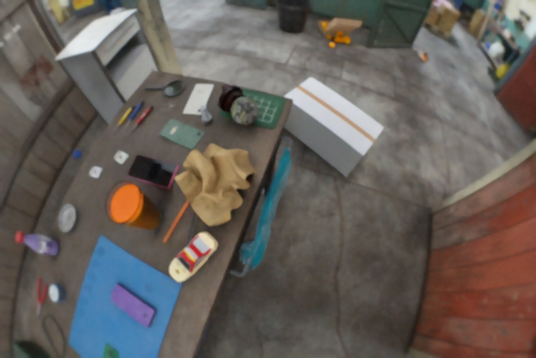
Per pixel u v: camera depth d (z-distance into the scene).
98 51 0.778
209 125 0.611
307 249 1.192
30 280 0.893
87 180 0.520
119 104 1.136
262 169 0.550
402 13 1.802
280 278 1.115
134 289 0.397
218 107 0.643
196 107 0.641
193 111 0.633
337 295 1.069
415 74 2.024
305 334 0.965
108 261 0.419
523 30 1.662
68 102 1.272
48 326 0.293
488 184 0.765
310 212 1.294
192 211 0.495
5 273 0.703
